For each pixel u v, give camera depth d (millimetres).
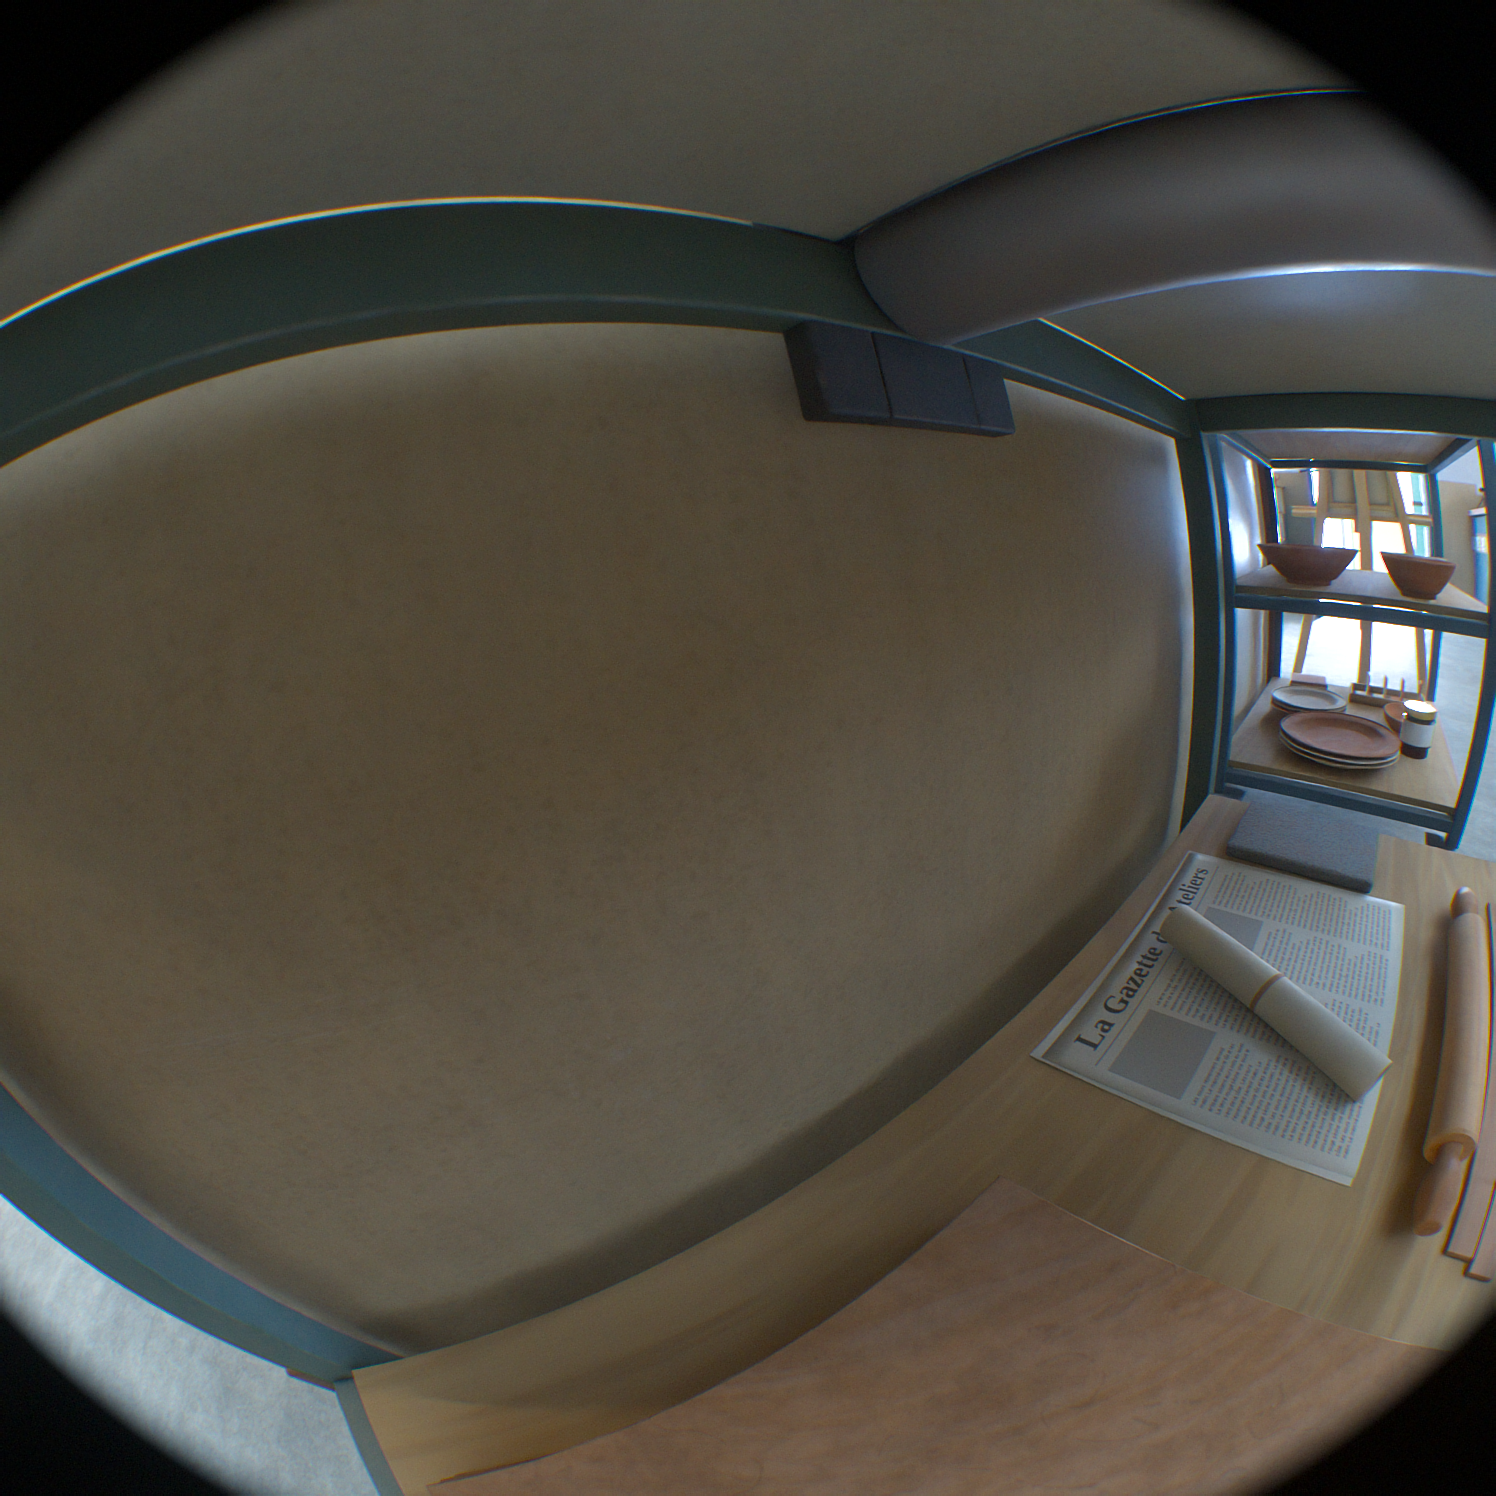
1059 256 155
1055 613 470
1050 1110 342
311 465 170
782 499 294
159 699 155
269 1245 186
